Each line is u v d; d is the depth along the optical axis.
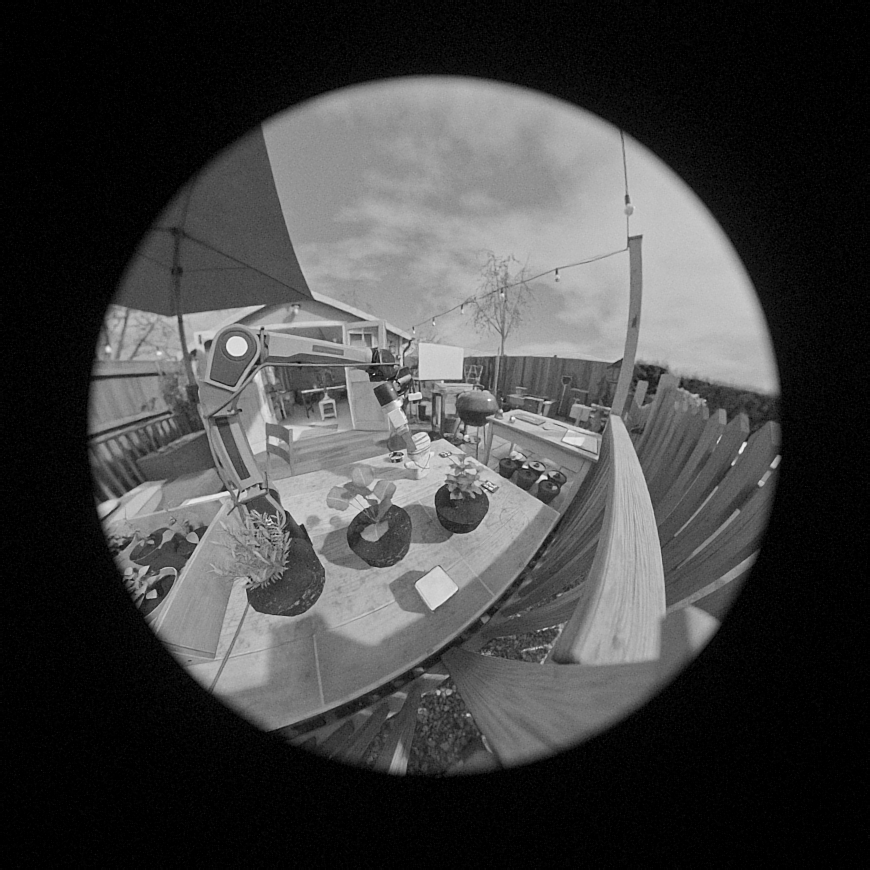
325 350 0.226
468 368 7.097
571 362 3.394
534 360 4.369
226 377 0.106
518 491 0.427
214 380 0.095
